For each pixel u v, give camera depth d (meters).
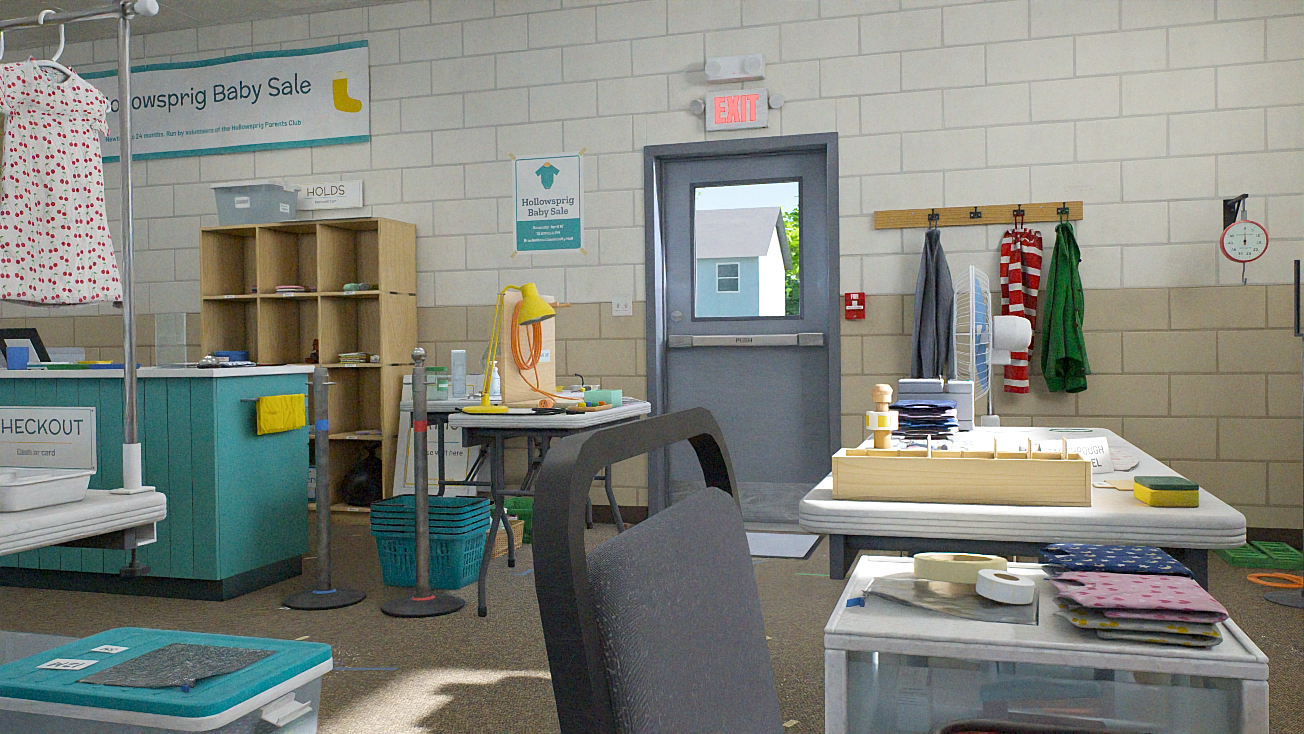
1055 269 4.935
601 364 5.759
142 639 2.321
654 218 5.641
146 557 4.135
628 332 5.709
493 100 5.922
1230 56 4.821
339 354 5.893
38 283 1.746
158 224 6.623
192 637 2.332
